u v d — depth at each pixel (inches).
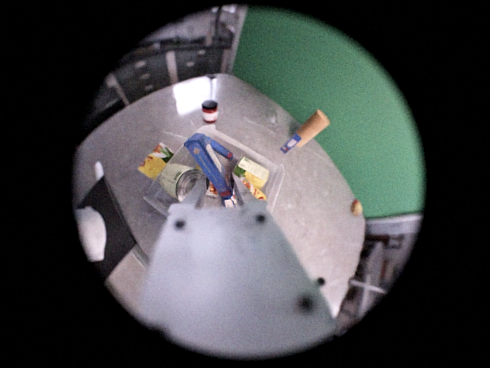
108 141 8.10
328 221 16.56
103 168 7.16
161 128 12.04
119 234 5.90
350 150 18.00
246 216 2.21
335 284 12.77
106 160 7.58
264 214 2.34
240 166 11.01
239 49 15.64
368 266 19.34
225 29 24.71
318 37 6.41
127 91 18.33
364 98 9.32
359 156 16.92
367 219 22.46
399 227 14.99
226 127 15.59
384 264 30.47
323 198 17.78
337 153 21.13
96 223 4.28
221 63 39.80
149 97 12.72
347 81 9.56
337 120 16.28
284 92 19.88
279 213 13.83
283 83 18.22
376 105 8.32
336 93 12.65
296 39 8.68
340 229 17.26
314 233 14.71
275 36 9.83
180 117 13.60
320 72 11.64
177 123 13.13
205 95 16.84
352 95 10.68
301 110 20.65
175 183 5.68
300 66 12.99
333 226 16.70
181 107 14.24
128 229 7.16
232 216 2.16
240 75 22.41
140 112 11.35
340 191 20.91
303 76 14.35
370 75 5.85
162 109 12.95
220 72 45.63
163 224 9.06
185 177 6.01
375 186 16.63
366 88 7.89
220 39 33.16
